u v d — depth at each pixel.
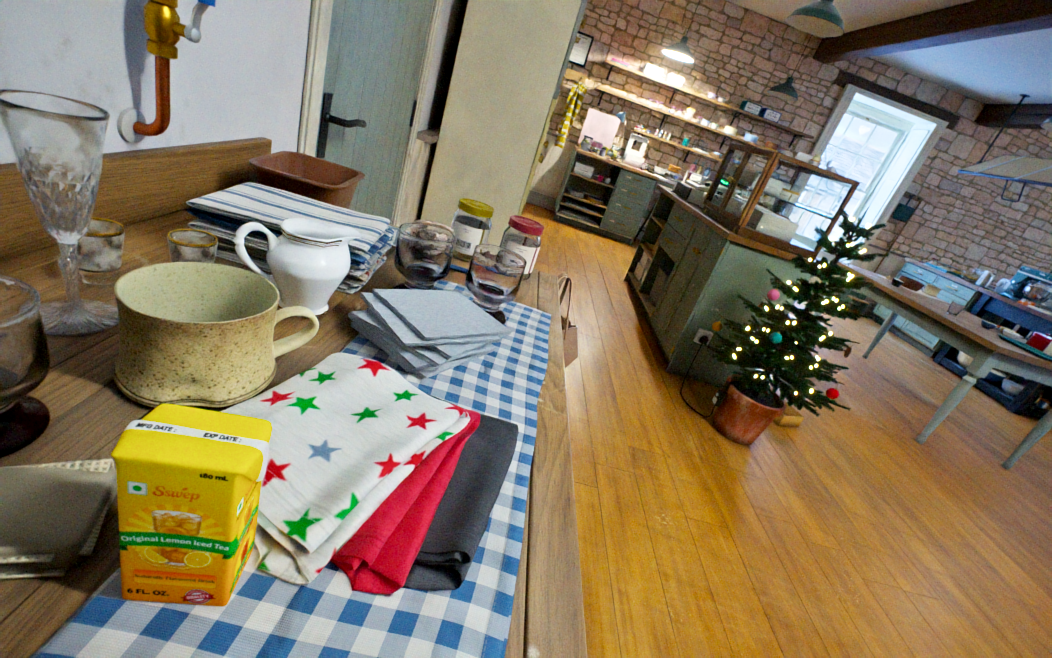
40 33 0.471
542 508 0.411
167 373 0.367
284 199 0.702
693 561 1.635
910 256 6.806
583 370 2.633
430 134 2.088
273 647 0.257
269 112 0.905
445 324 0.552
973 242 6.712
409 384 0.451
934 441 3.346
